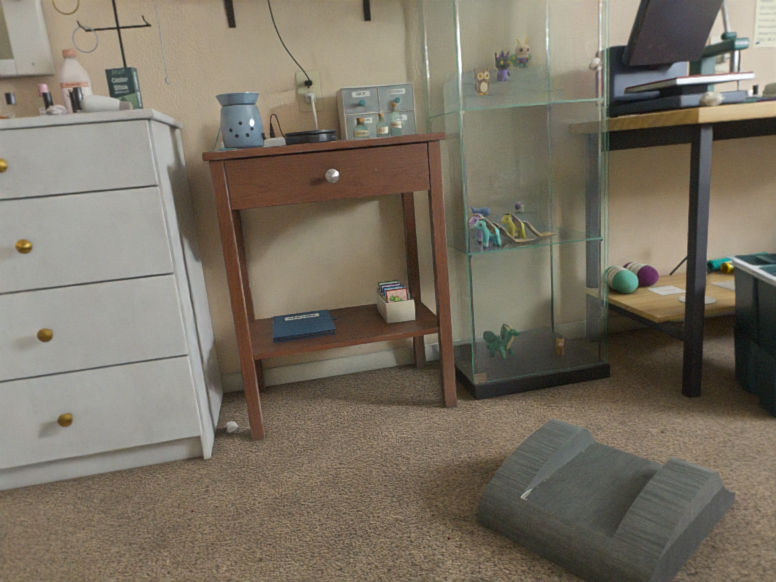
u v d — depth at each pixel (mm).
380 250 1910
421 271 1953
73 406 1369
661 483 1020
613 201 2036
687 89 1570
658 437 1392
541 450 1170
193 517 1239
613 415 1518
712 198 2111
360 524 1166
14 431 1354
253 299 1862
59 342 1331
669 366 1795
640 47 1628
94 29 1496
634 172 2028
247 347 1493
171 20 1645
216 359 1844
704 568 971
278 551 1107
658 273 1949
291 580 1028
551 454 1152
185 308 1408
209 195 1767
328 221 1855
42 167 1247
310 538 1137
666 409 1525
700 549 1015
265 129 1758
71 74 1540
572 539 987
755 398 1542
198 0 1648
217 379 1806
